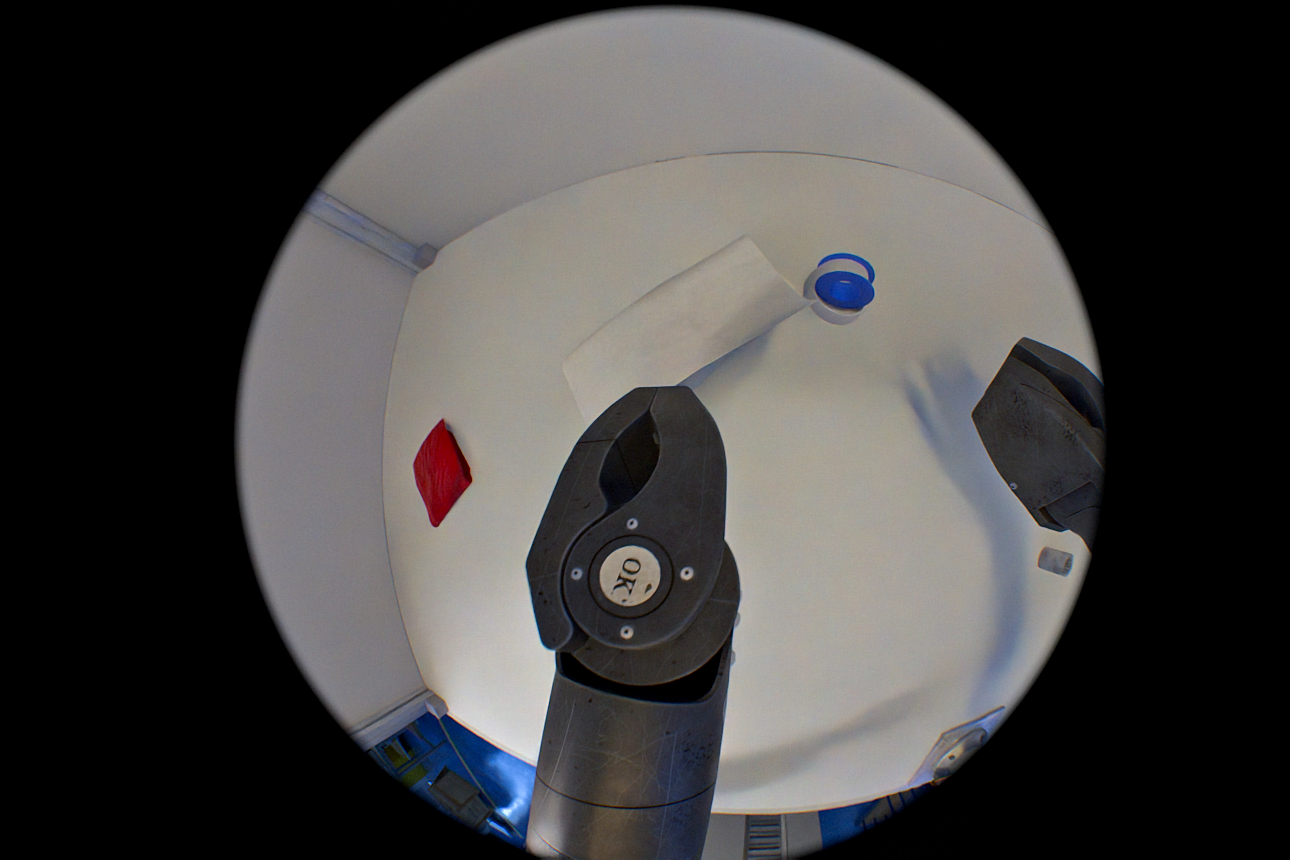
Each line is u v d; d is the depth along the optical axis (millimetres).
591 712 57
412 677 327
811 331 241
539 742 278
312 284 187
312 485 231
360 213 212
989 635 161
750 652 232
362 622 269
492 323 325
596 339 253
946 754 124
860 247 231
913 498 209
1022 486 100
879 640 203
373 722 179
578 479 101
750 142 248
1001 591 165
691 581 73
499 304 325
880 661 199
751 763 213
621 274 286
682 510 88
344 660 198
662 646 72
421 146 163
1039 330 162
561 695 64
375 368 357
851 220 233
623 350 237
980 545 183
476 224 360
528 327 309
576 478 101
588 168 295
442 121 142
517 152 238
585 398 261
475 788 1451
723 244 264
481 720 306
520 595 290
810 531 231
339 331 267
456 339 342
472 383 325
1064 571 106
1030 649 127
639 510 90
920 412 212
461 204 302
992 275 185
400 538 356
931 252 209
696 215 273
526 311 312
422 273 397
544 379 297
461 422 325
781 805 189
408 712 256
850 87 123
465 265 358
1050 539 146
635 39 102
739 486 247
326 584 221
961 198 190
